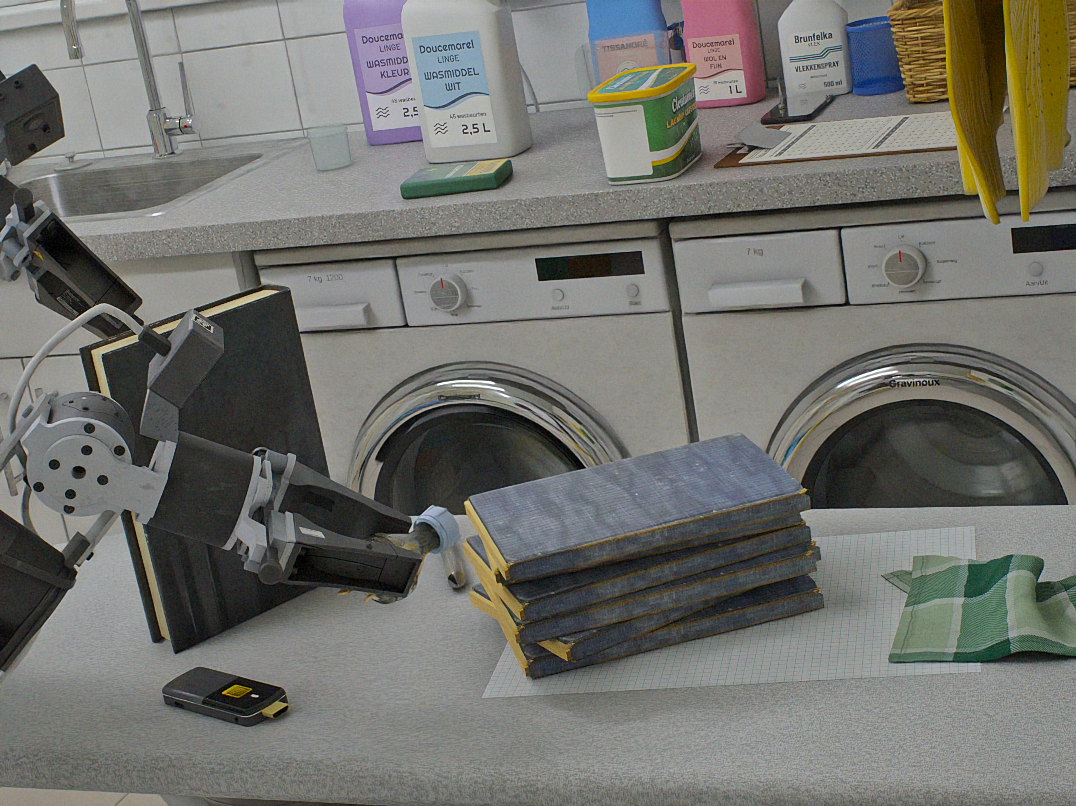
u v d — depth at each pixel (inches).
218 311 50.78
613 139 92.05
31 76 52.62
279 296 51.16
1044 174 57.26
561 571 45.52
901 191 87.16
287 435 51.90
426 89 105.43
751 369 95.07
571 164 100.17
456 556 52.53
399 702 45.50
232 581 51.29
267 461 42.56
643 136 91.45
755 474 46.77
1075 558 46.87
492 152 105.05
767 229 92.15
